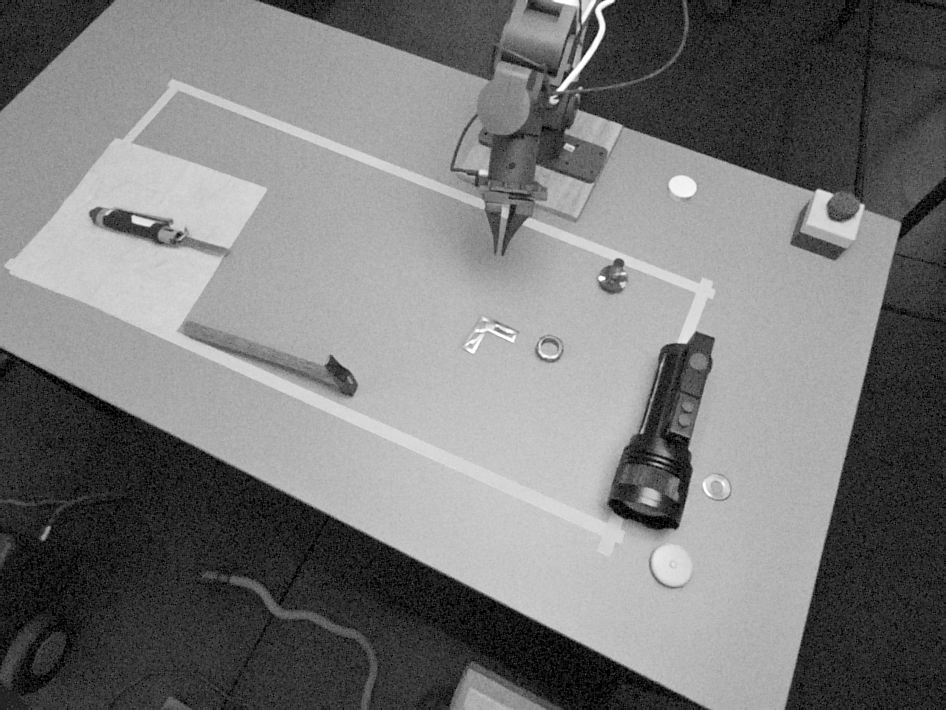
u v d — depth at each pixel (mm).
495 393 847
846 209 869
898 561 1444
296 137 1035
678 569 740
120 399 848
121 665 1370
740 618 730
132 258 938
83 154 1024
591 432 823
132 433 1586
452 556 761
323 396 847
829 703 1328
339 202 980
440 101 1064
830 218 894
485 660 1367
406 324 891
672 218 961
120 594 1430
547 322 890
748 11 2198
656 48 2128
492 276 922
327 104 1064
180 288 917
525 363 865
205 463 1553
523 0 689
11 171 1011
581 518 778
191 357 873
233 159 1017
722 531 770
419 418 833
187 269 931
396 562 1453
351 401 844
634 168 1002
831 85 2051
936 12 2187
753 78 2067
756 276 918
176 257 940
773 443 815
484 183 737
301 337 884
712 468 802
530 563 757
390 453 814
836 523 1480
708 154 1938
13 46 2160
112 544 1475
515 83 647
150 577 1444
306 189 991
